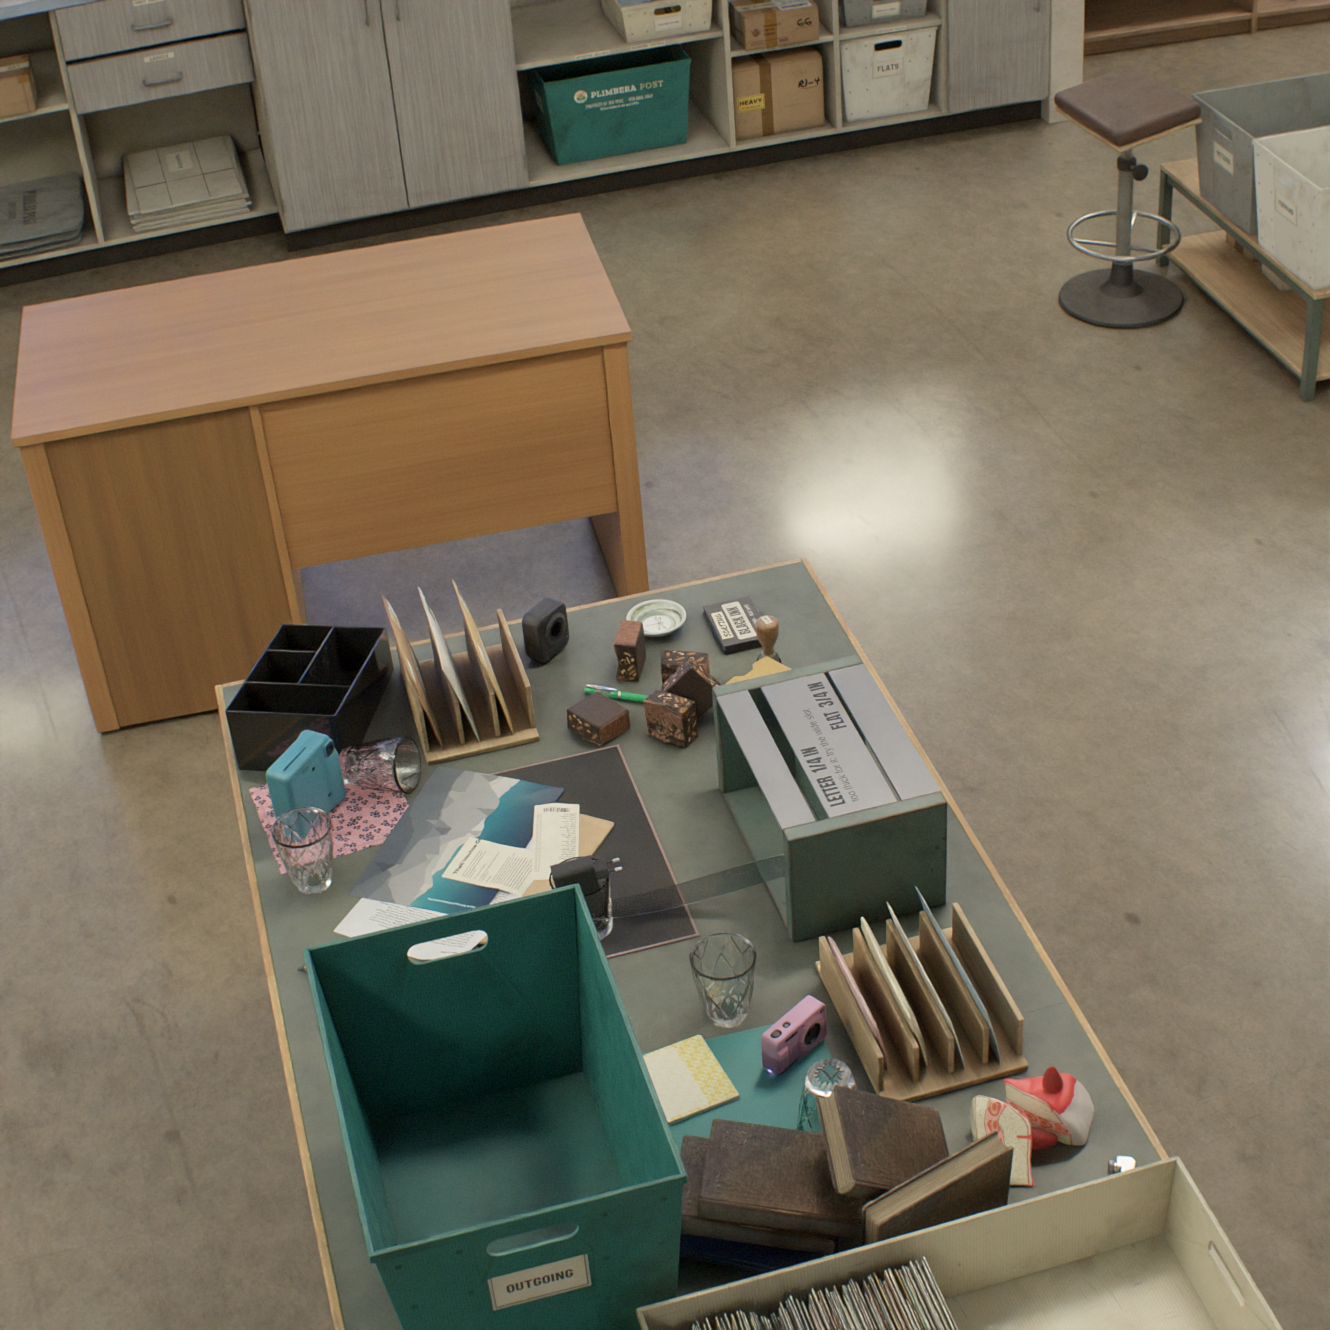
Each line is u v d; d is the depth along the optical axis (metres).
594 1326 2.342
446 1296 2.229
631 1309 2.339
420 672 3.349
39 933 4.193
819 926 2.886
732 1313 2.317
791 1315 2.288
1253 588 4.858
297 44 6.200
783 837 2.805
